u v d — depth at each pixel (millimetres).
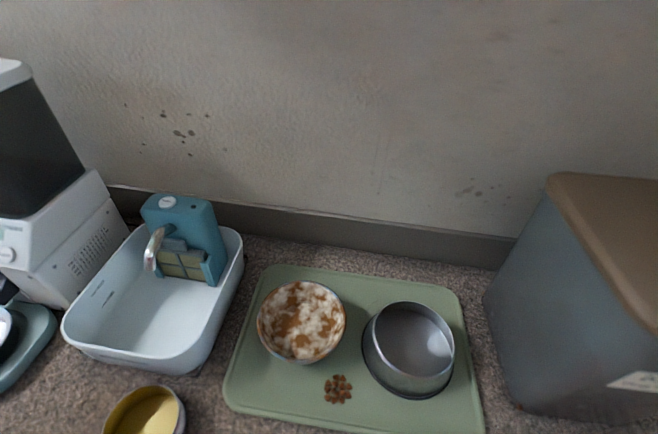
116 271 508
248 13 385
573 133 422
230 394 432
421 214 560
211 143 527
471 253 590
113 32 427
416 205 548
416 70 399
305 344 482
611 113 398
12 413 410
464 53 378
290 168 536
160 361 394
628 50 351
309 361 427
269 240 647
